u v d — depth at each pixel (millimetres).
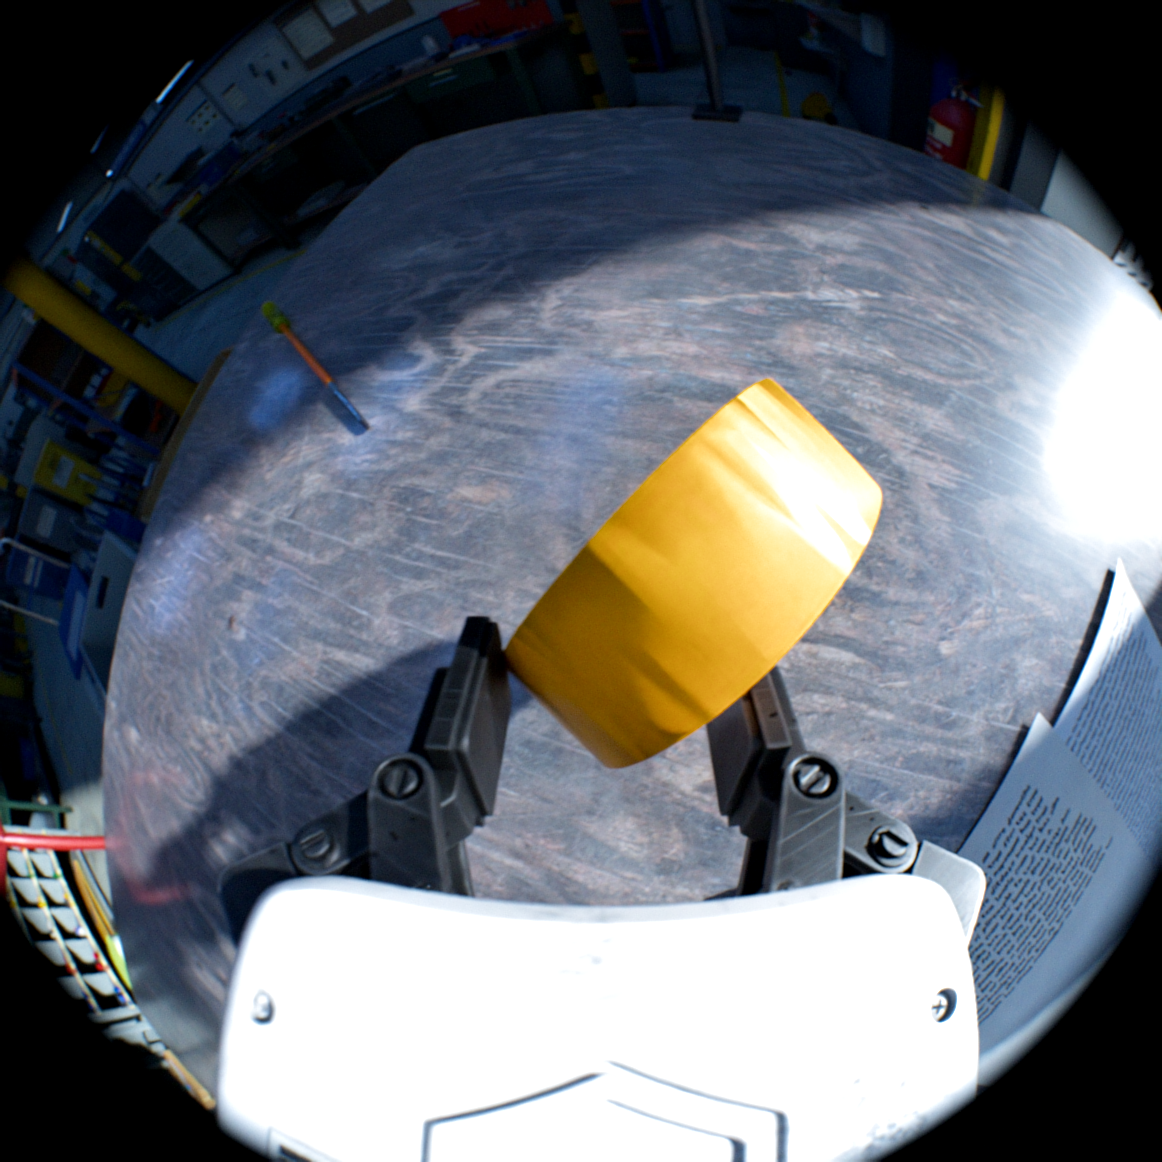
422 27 948
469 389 289
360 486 292
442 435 284
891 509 204
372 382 319
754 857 79
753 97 1684
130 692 334
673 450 242
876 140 288
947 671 176
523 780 217
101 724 1637
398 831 65
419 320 327
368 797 76
